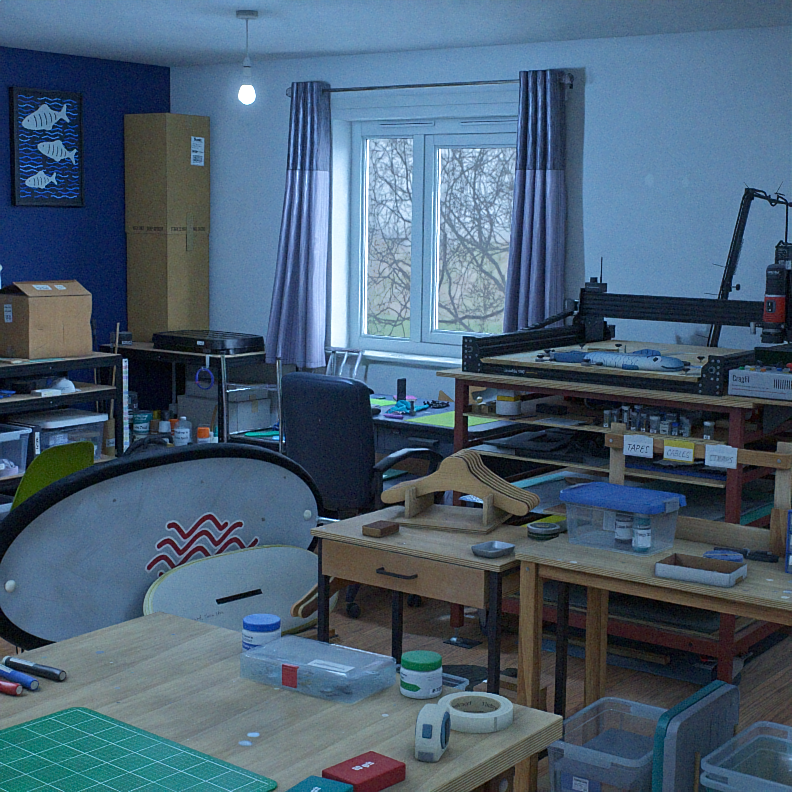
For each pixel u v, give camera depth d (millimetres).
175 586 4069
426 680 2236
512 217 6319
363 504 5537
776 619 3093
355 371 6980
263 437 6842
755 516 4919
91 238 7389
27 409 6501
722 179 5872
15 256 7004
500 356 5190
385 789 1893
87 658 2419
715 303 5523
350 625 5523
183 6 5360
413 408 6190
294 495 4483
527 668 3488
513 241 6324
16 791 1861
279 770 1951
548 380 4959
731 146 5834
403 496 4008
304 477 4497
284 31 6079
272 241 7407
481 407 5187
